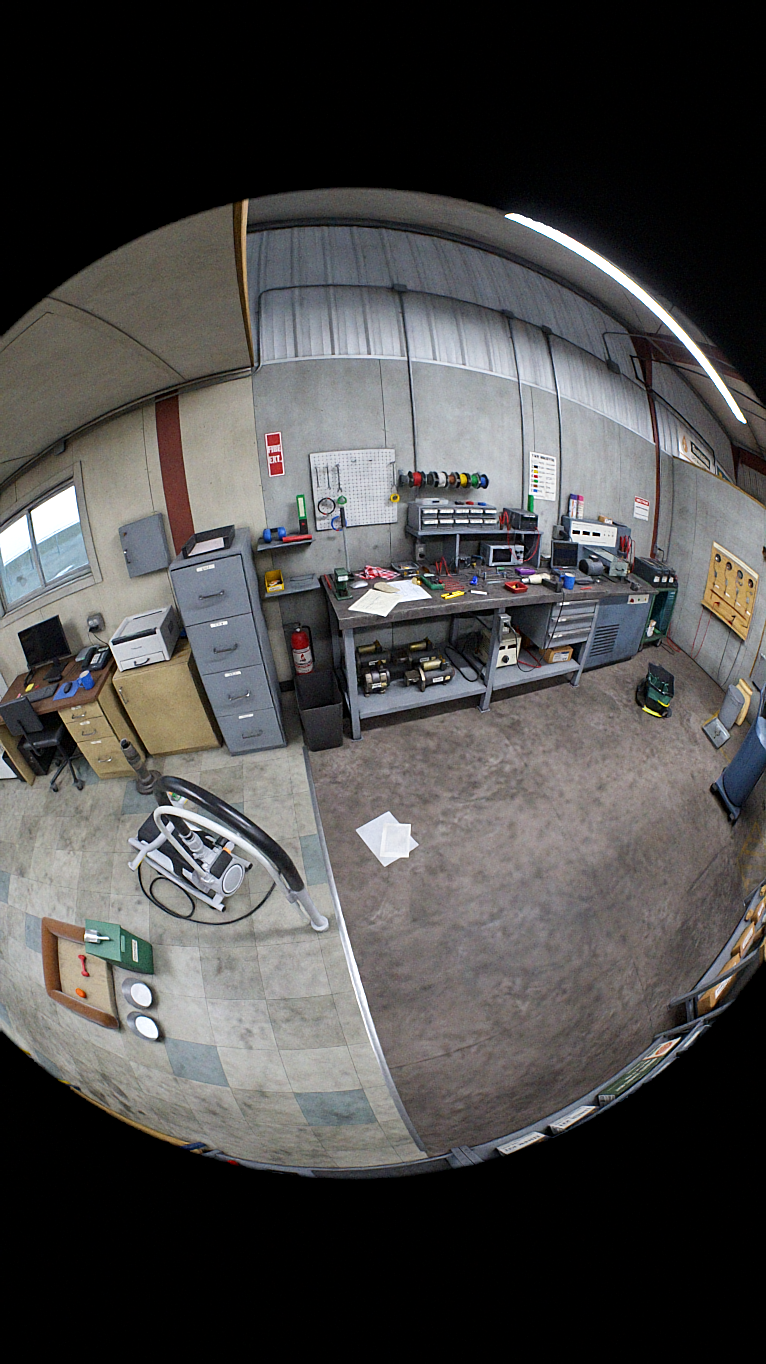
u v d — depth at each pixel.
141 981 0.975
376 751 2.307
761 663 1.525
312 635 2.638
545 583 2.090
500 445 2.021
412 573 2.262
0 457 0.685
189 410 1.503
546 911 1.304
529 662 2.602
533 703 2.547
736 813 1.110
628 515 2.505
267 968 1.210
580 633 2.313
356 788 2.081
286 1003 1.058
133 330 0.430
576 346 1.357
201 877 1.260
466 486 2.047
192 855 1.275
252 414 1.640
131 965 0.947
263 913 1.458
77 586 1.913
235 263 0.239
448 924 1.361
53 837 1.652
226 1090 0.513
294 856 1.731
